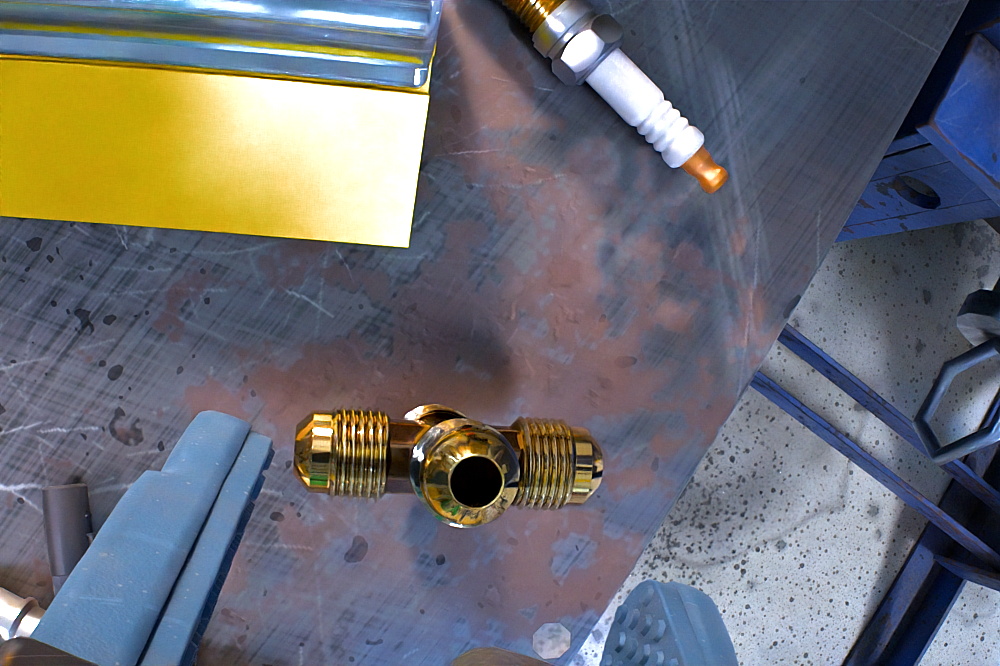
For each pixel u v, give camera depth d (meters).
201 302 0.175
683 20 0.194
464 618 0.185
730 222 0.196
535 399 0.188
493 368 0.186
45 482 0.169
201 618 0.088
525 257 0.187
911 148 0.381
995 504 1.081
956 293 1.234
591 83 0.181
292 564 0.178
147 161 0.165
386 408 0.182
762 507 1.175
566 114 0.189
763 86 0.198
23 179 0.163
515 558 0.187
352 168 0.172
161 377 0.173
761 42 0.198
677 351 0.194
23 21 0.146
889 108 0.204
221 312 0.176
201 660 0.175
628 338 0.192
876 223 0.461
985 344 0.297
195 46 0.156
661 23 0.193
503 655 0.051
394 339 0.182
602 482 0.191
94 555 0.083
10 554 0.167
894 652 1.204
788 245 0.199
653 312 0.193
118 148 0.163
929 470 1.226
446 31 0.184
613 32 0.177
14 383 0.168
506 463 0.137
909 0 0.206
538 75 0.188
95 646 0.072
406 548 0.183
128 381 0.172
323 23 0.152
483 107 0.186
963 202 0.390
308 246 0.179
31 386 0.168
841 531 1.198
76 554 0.160
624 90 0.178
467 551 0.185
